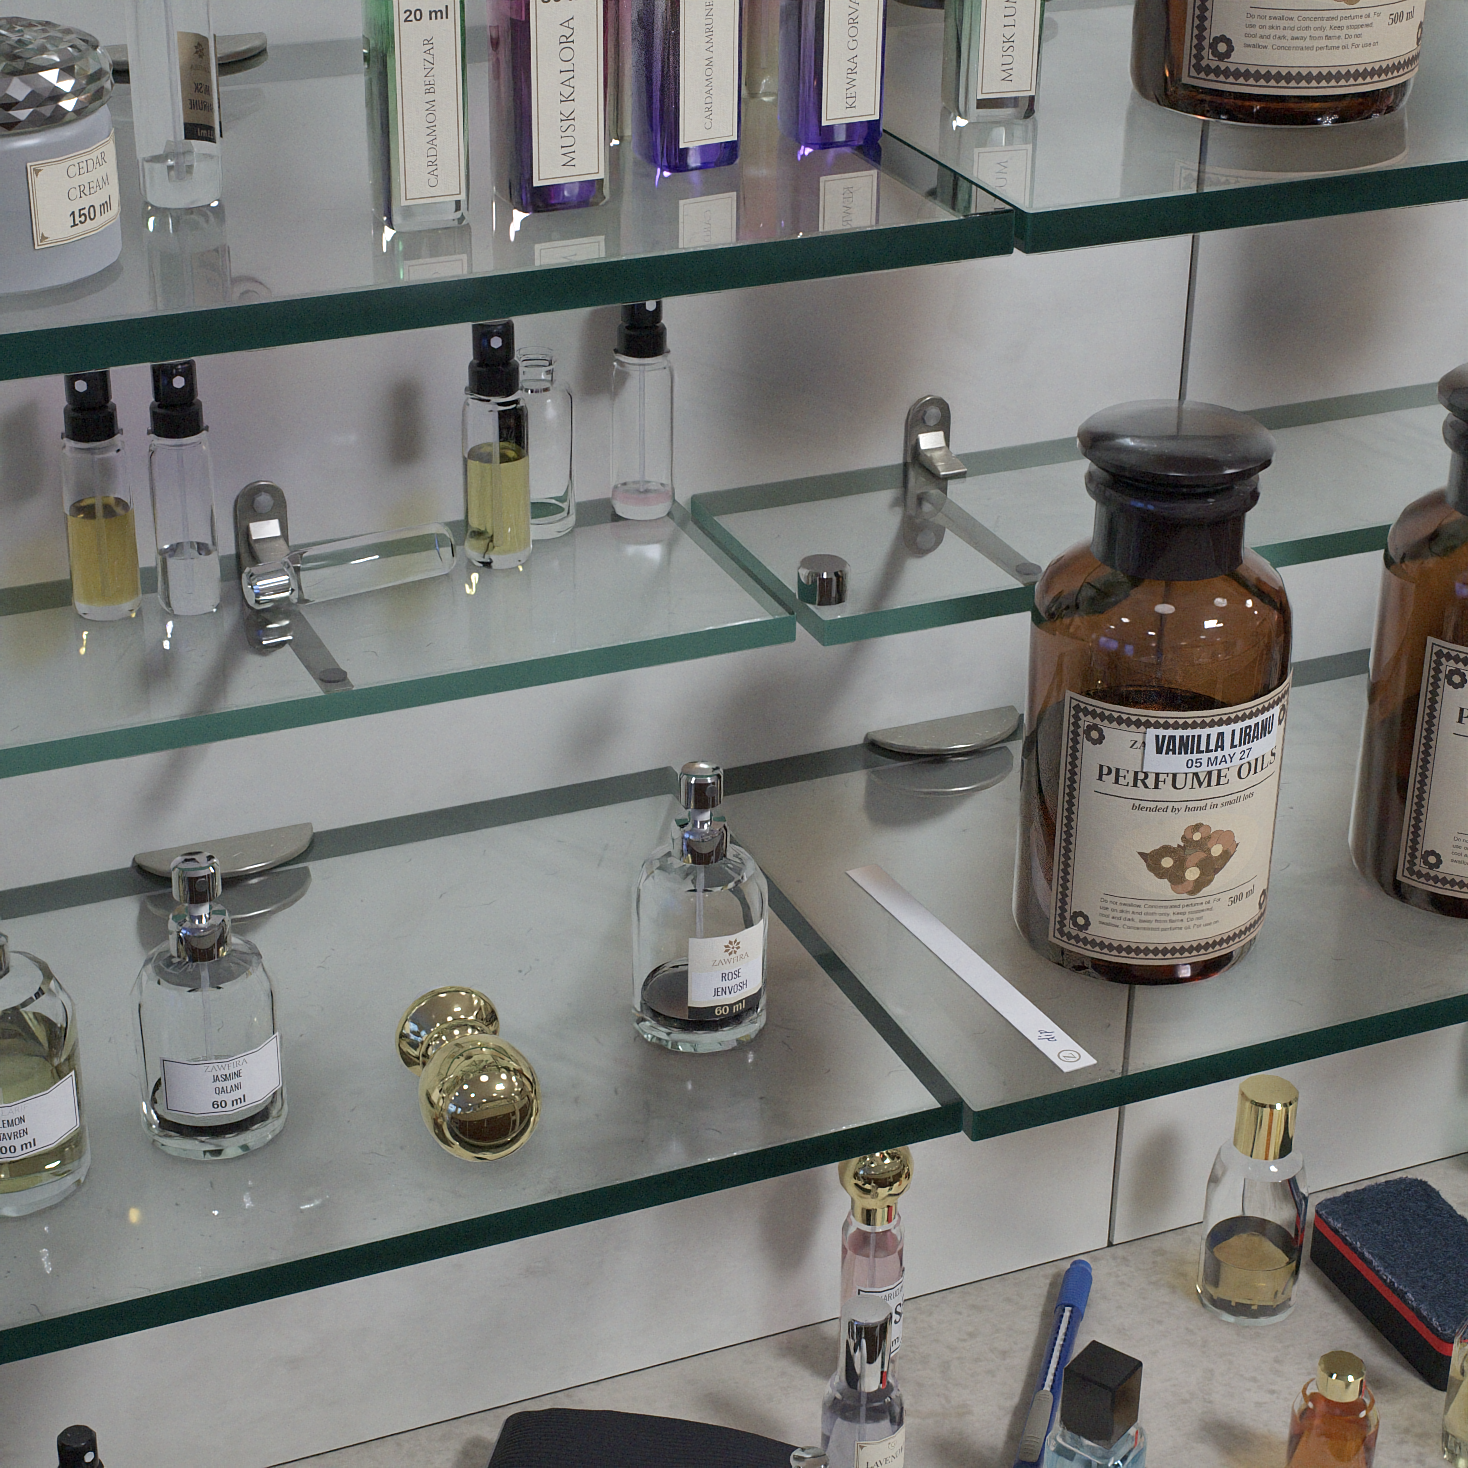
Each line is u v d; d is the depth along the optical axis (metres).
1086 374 1.178
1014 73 0.912
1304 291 1.203
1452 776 1.059
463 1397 1.273
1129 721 0.994
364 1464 1.251
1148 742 0.995
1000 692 1.227
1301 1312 1.349
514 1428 1.219
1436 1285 1.319
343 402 1.057
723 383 1.114
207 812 1.104
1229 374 1.205
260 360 1.037
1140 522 0.985
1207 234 1.172
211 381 1.034
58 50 0.746
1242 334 1.199
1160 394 1.196
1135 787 1.004
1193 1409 1.289
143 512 1.044
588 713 1.152
